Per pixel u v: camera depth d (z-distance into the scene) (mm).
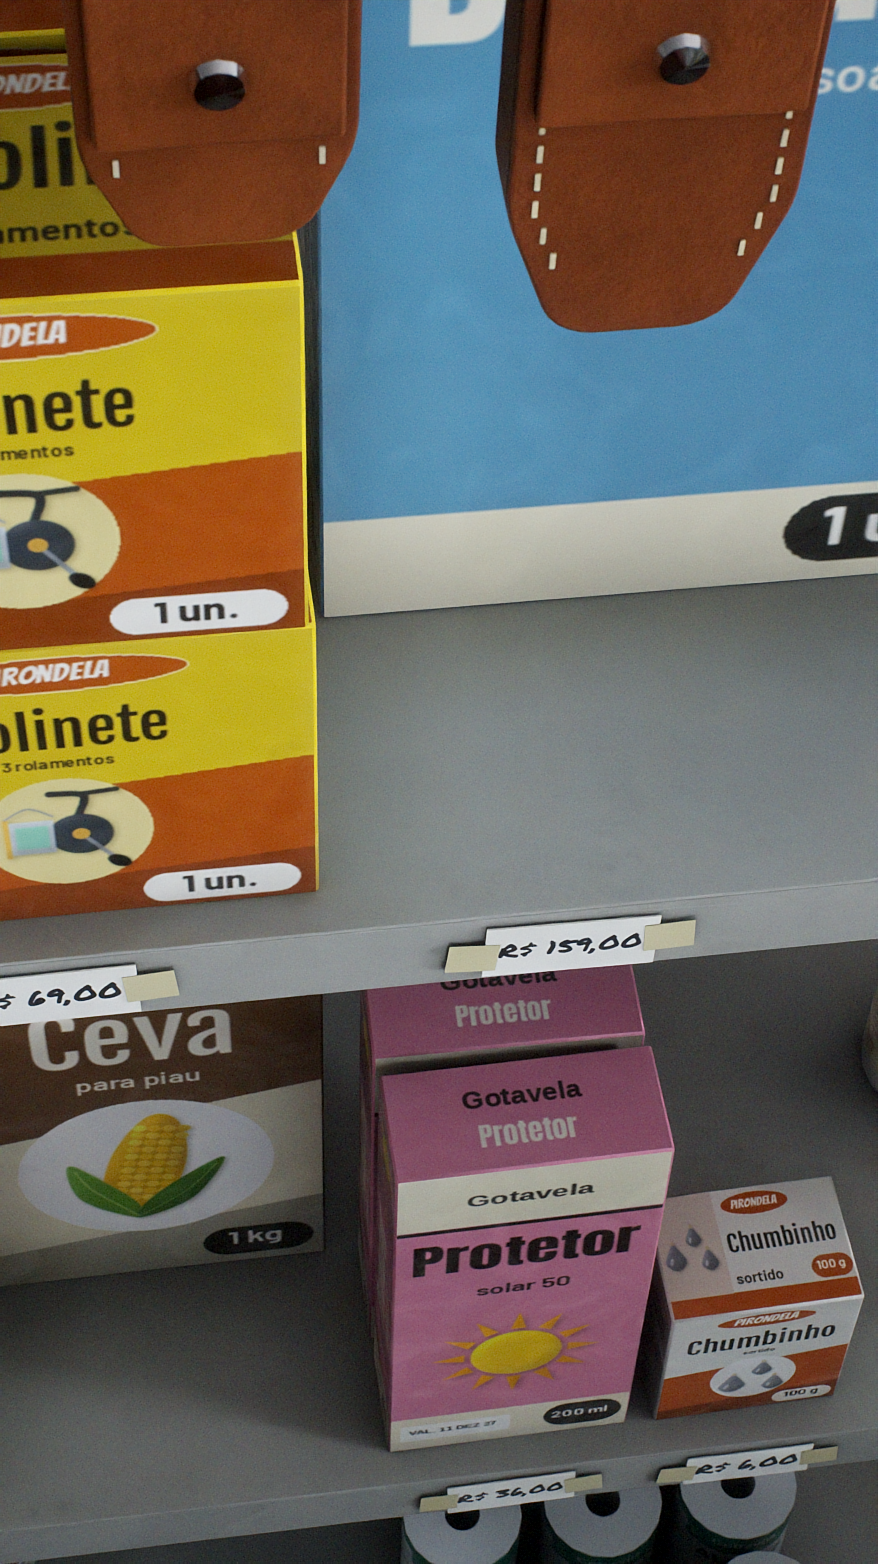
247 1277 1095
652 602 833
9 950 752
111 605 662
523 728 803
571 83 491
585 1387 1034
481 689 811
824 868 776
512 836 779
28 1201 1042
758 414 782
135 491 634
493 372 756
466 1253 939
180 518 642
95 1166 1029
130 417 615
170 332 597
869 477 808
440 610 829
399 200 704
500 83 517
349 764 793
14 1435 1053
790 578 838
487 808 785
